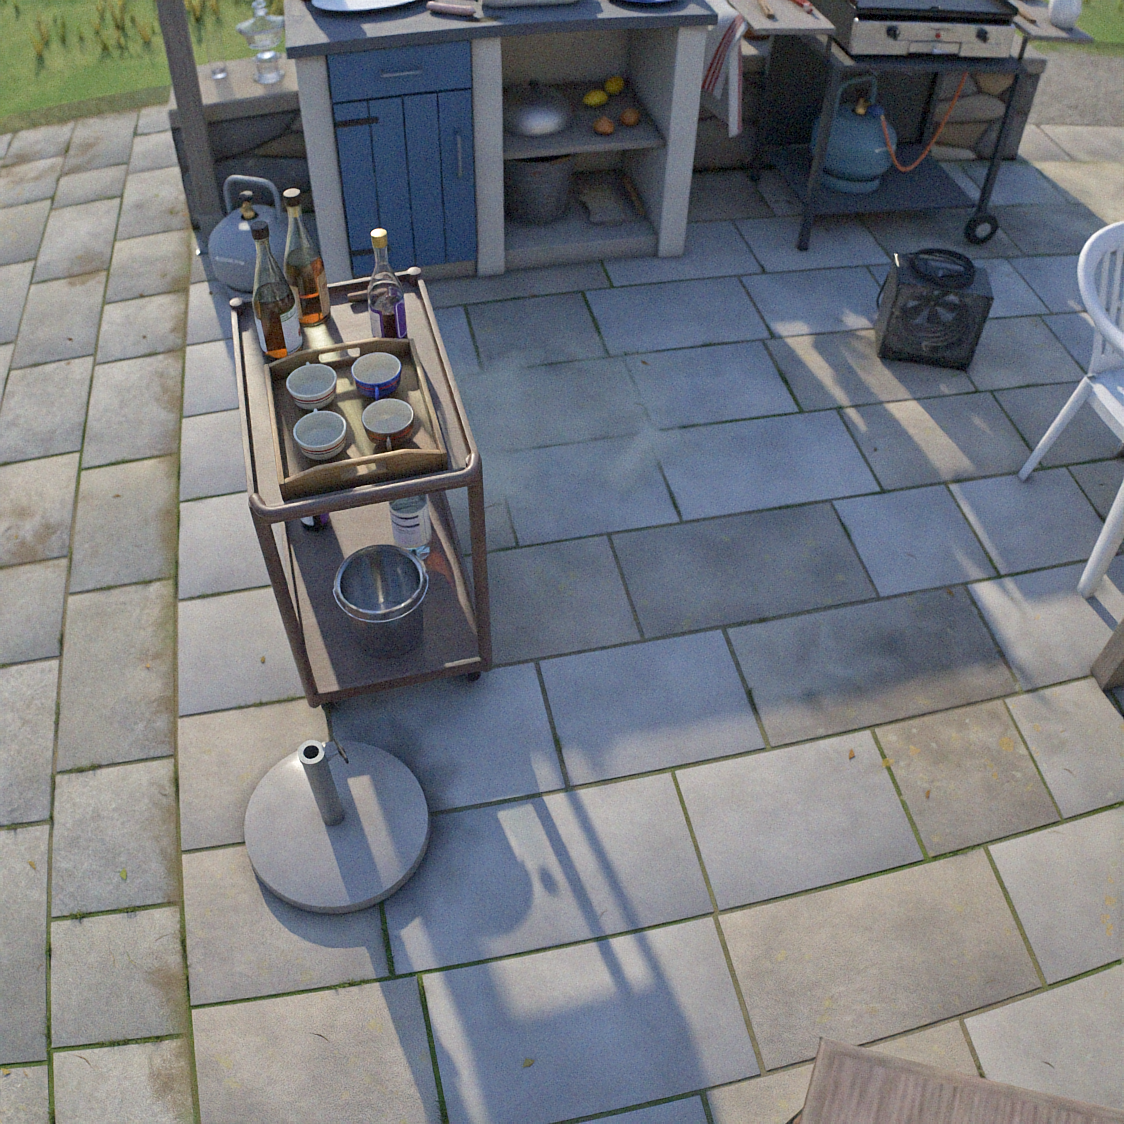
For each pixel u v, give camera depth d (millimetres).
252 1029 1941
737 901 2143
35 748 2320
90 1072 1860
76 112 4366
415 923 2100
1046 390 3209
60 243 3652
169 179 3930
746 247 3644
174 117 3314
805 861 2201
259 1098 1855
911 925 2106
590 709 2436
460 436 1972
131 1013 1944
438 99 2937
